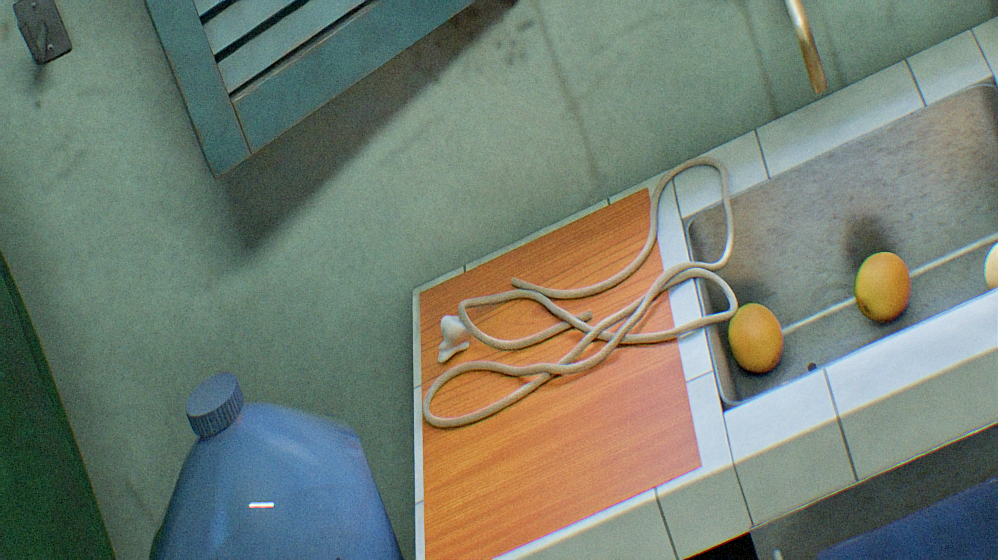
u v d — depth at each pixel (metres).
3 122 2.740
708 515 2.254
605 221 2.710
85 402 2.862
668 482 2.257
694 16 2.682
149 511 2.912
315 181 2.759
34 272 2.805
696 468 2.253
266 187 2.762
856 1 2.673
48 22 2.690
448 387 2.580
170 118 2.735
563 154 2.742
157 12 2.482
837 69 2.701
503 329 2.624
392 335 2.825
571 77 2.710
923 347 2.240
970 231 2.635
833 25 2.683
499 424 2.474
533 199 2.762
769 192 2.623
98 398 2.860
